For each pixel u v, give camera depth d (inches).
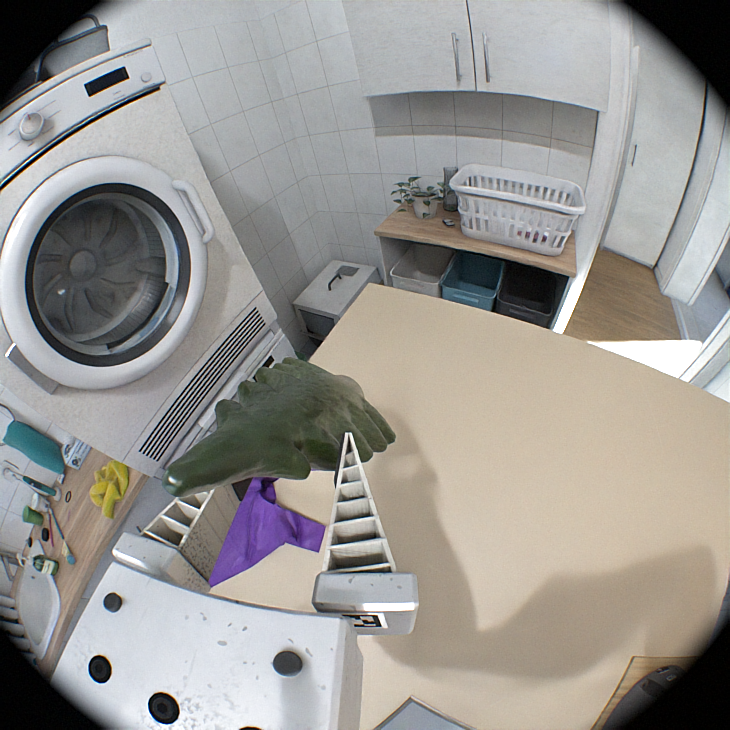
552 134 29.48
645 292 69.29
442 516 19.83
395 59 24.68
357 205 60.39
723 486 12.34
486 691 10.74
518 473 20.42
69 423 15.41
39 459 23.55
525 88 20.95
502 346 27.85
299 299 68.35
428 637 14.49
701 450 15.48
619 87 17.09
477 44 18.90
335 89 38.97
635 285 71.88
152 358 19.96
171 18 16.82
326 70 35.97
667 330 59.22
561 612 13.08
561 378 24.34
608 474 18.10
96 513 24.46
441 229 43.90
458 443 23.04
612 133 23.25
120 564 2.12
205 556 3.53
